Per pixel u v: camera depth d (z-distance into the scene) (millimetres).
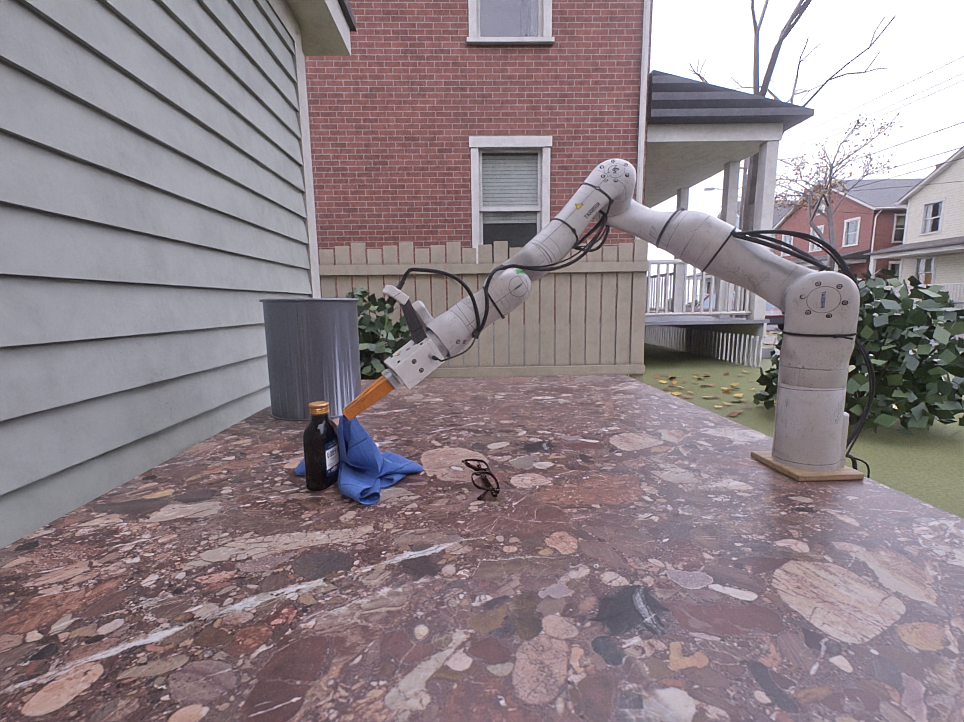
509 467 759
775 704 311
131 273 999
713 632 378
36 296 790
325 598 427
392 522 573
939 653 355
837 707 309
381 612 407
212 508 622
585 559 485
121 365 971
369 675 338
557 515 586
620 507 606
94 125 921
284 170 1851
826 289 660
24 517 761
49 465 800
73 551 520
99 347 922
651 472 728
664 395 1320
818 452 693
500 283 739
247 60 1576
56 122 833
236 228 1469
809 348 682
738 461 773
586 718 301
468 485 686
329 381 1098
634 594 427
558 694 320
